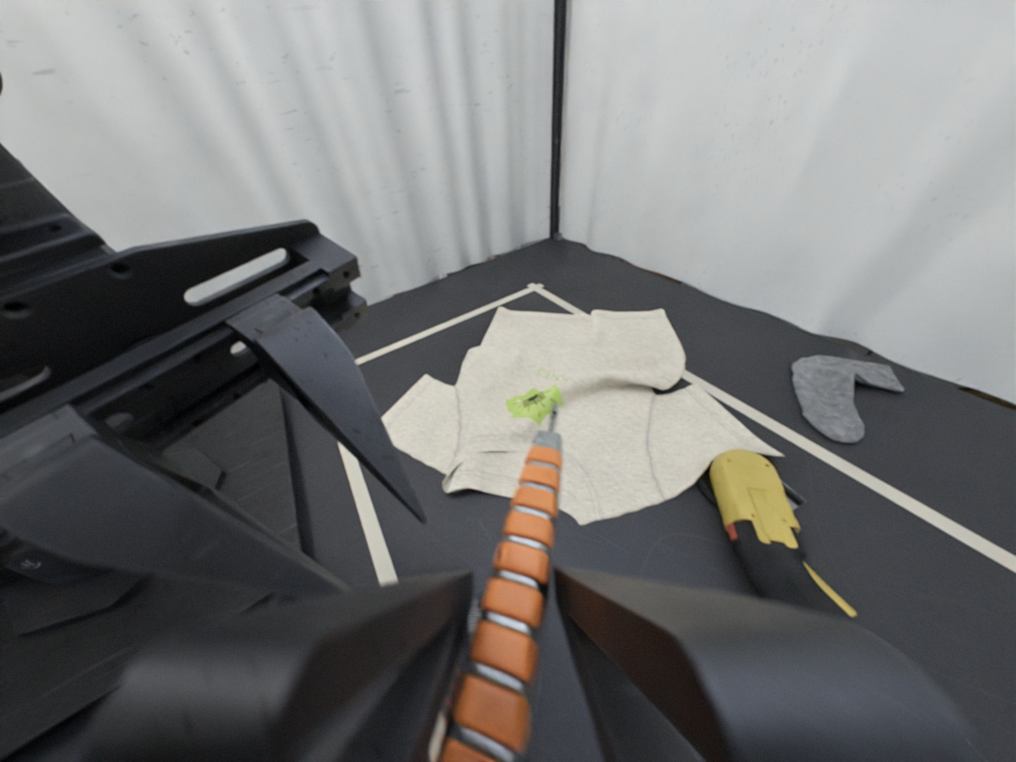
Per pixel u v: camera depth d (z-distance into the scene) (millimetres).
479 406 487
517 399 507
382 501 410
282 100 532
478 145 742
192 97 492
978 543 308
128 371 91
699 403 460
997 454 365
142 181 512
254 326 104
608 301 684
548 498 105
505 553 91
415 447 463
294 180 602
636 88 615
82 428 79
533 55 696
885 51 371
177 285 104
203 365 126
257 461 448
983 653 258
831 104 419
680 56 533
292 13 493
